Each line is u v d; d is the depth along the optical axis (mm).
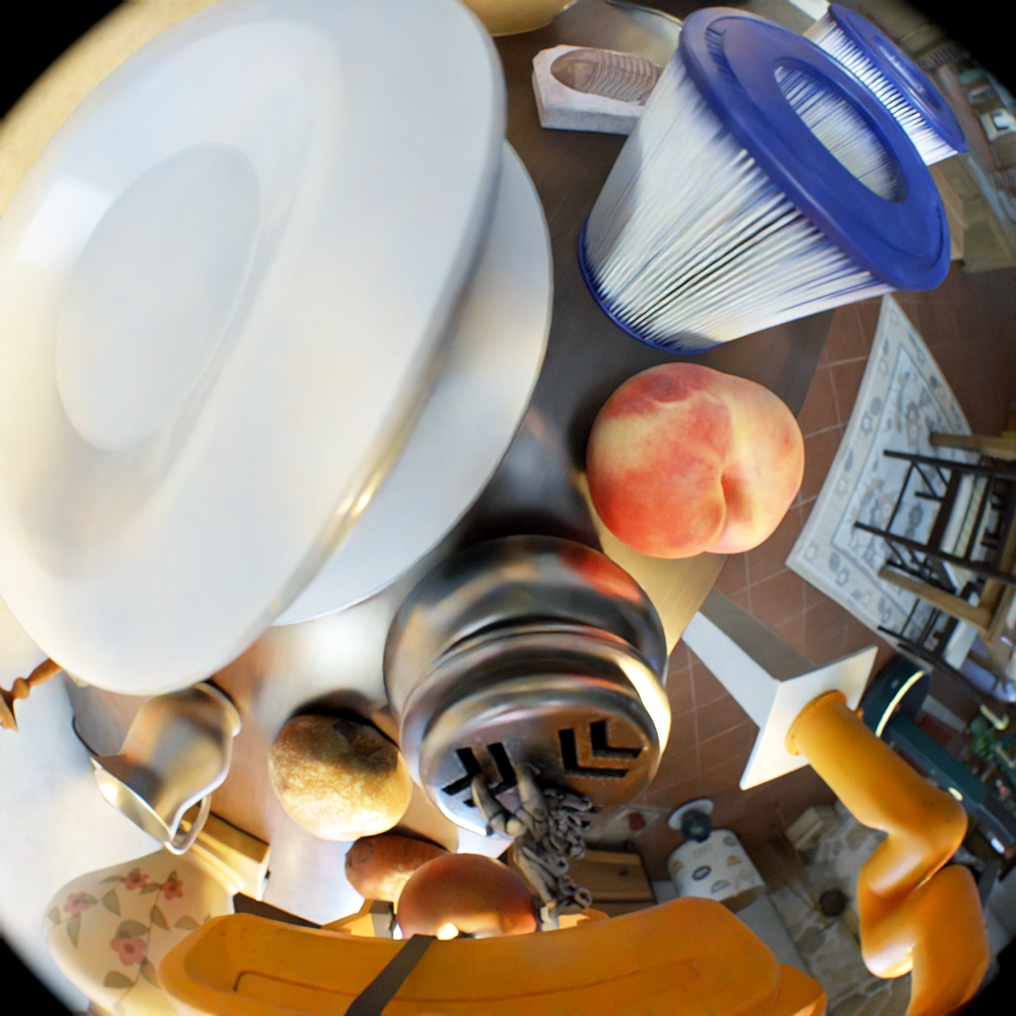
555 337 178
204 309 69
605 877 1340
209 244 64
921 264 50
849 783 300
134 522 57
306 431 50
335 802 173
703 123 51
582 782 105
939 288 1026
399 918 112
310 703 219
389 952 76
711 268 95
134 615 56
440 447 133
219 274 67
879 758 286
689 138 60
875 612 1419
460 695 105
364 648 211
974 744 739
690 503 121
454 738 98
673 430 118
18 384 51
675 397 119
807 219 53
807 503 1252
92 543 58
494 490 194
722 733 1501
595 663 112
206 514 53
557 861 82
